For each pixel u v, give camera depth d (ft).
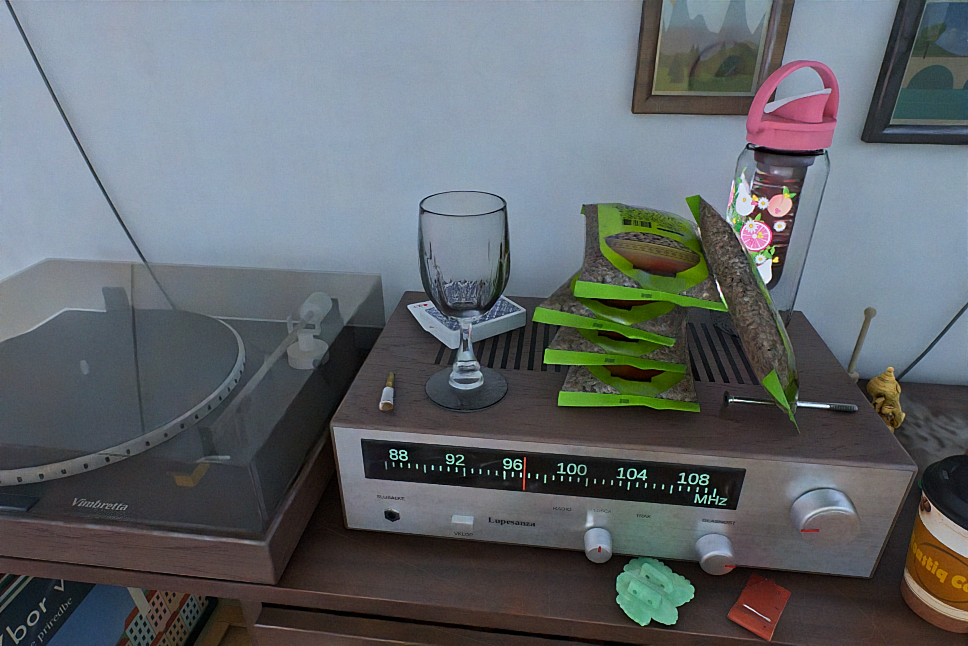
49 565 1.678
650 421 1.554
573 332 1.624
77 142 2.445
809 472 1.442
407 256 2.532
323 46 2.189
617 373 1.599
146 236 2.642
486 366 1.791
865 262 2.307
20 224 2.693
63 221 2.659
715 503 1.514
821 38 1.986
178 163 2.467
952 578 1.407
